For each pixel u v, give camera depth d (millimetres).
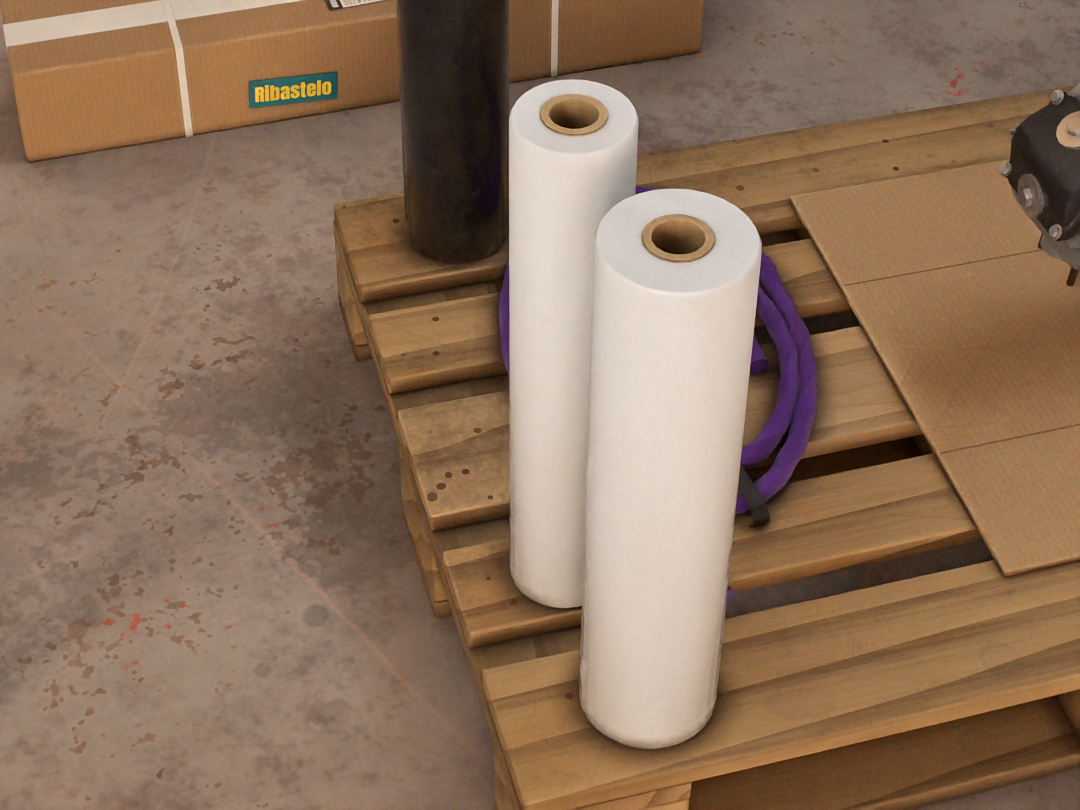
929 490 1974
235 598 2046
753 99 2688
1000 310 2159
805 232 2413
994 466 1989
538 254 1602
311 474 2175
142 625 2017
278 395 2263
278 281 2404
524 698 1782
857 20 2830
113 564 2075
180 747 1909
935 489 1975
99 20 2566
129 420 2229
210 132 2616
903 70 2743
